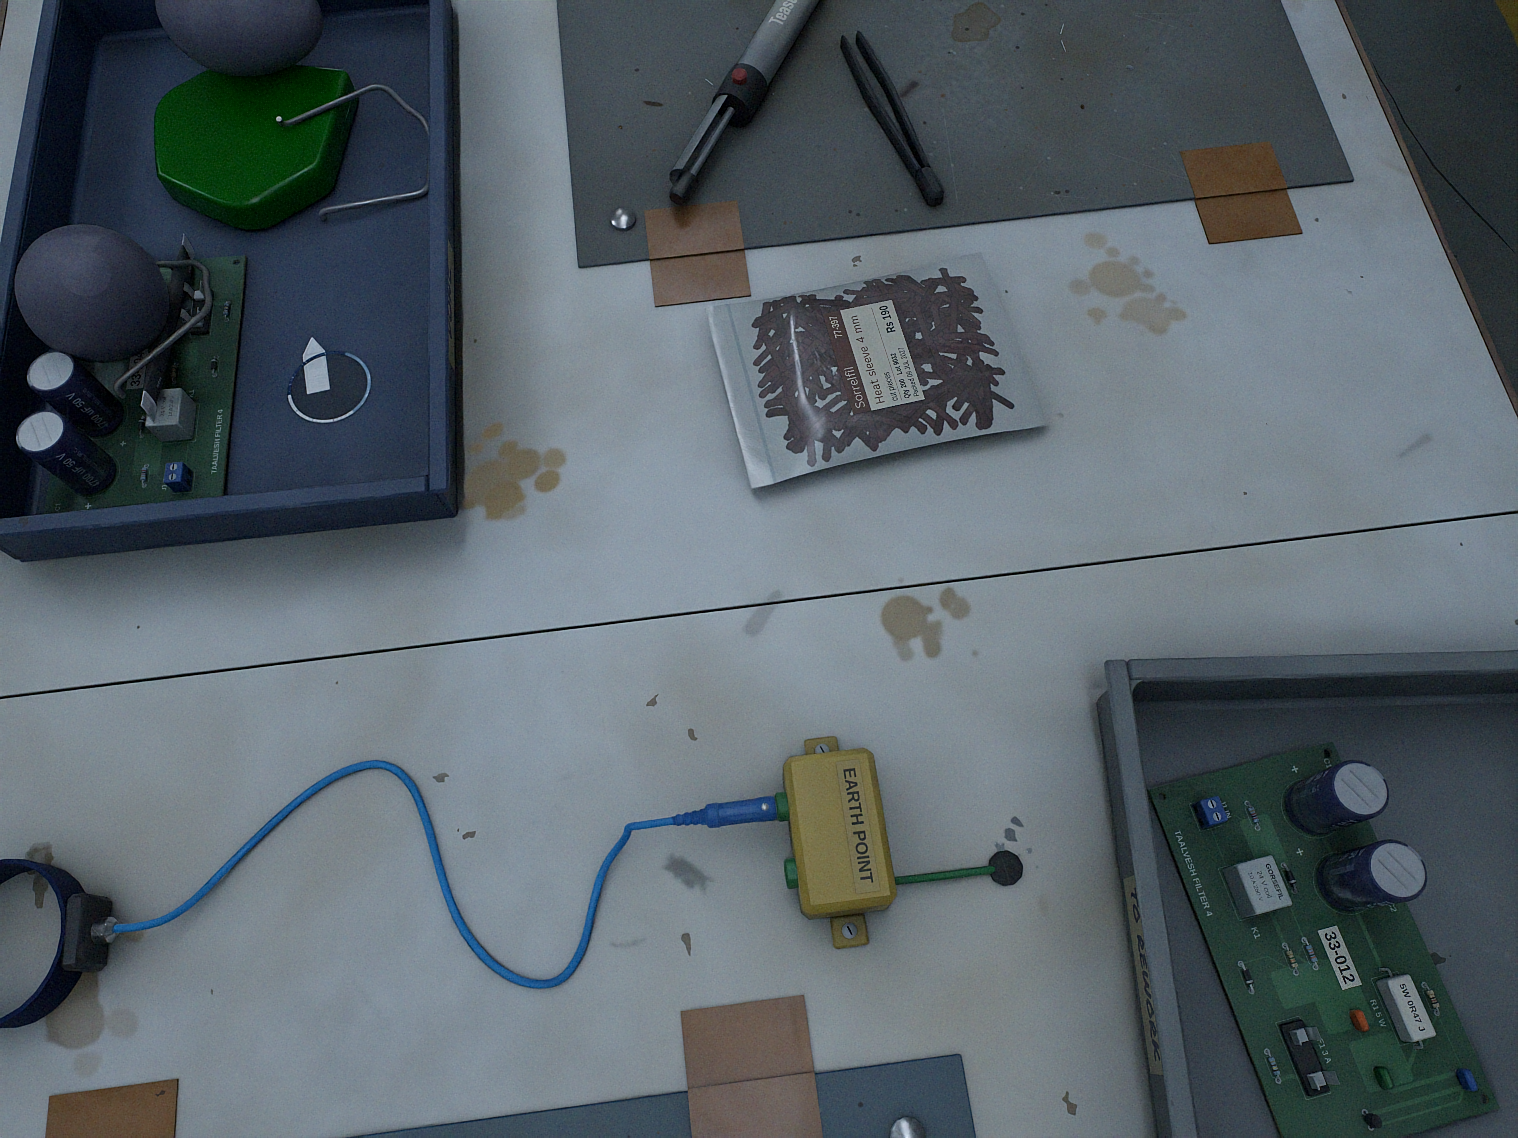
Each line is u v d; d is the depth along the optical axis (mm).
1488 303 1492
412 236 568
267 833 460
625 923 445
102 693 484
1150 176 578
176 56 616
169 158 562
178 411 509
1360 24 1680
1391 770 459
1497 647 482
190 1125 420
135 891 452
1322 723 467
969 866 451
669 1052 427
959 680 480
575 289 559
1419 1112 408
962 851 454
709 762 469
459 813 462
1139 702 469
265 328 548
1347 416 526
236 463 521
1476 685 455
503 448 526
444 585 500
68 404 495
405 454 521
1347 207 571
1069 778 464
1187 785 454
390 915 448
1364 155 583
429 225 526
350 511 495
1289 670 439
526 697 480
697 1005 433
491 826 460
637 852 455
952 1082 420
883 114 584
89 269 462
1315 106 593
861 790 433
